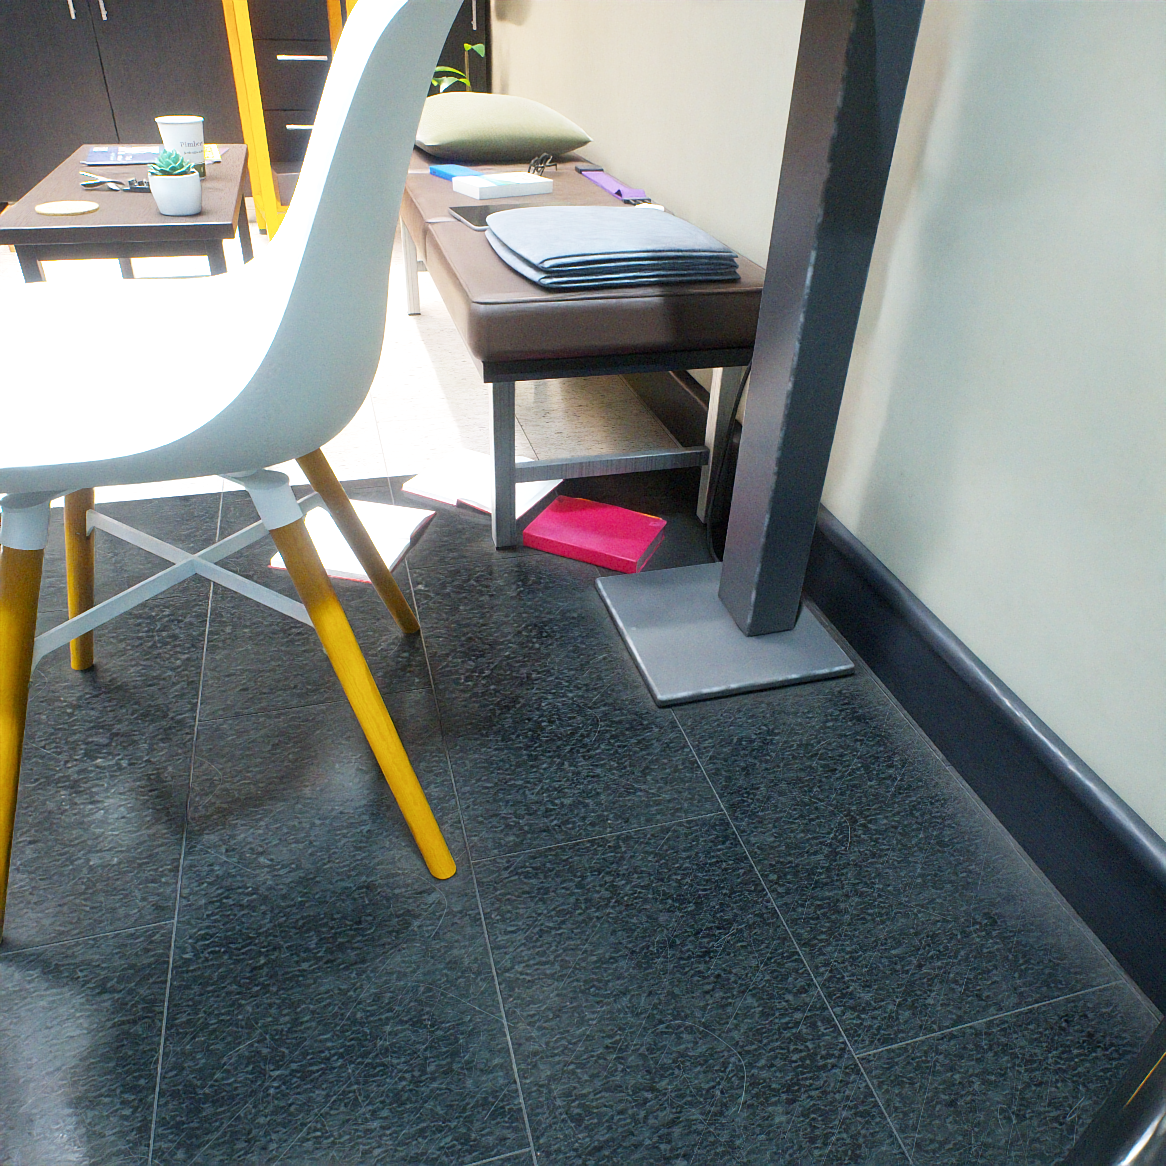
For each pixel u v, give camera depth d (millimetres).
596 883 977
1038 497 969
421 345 2385
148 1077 788
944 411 1102
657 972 891
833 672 1269
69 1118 757
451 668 1272
